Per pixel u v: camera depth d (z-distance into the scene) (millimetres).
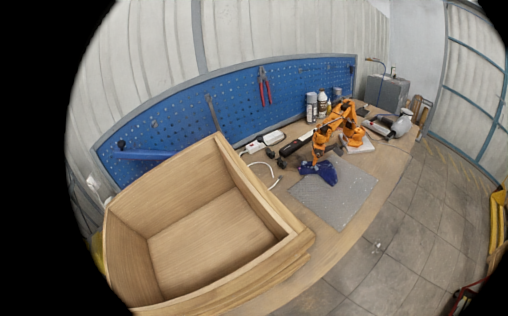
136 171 381
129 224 218
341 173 627
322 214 484
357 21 1045
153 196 294
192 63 513
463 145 1577
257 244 365
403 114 869
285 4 618
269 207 225
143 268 155
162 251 275
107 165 237
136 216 245
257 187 257
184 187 377
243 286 123
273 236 387
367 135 843
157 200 309
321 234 425
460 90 1296
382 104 1433
